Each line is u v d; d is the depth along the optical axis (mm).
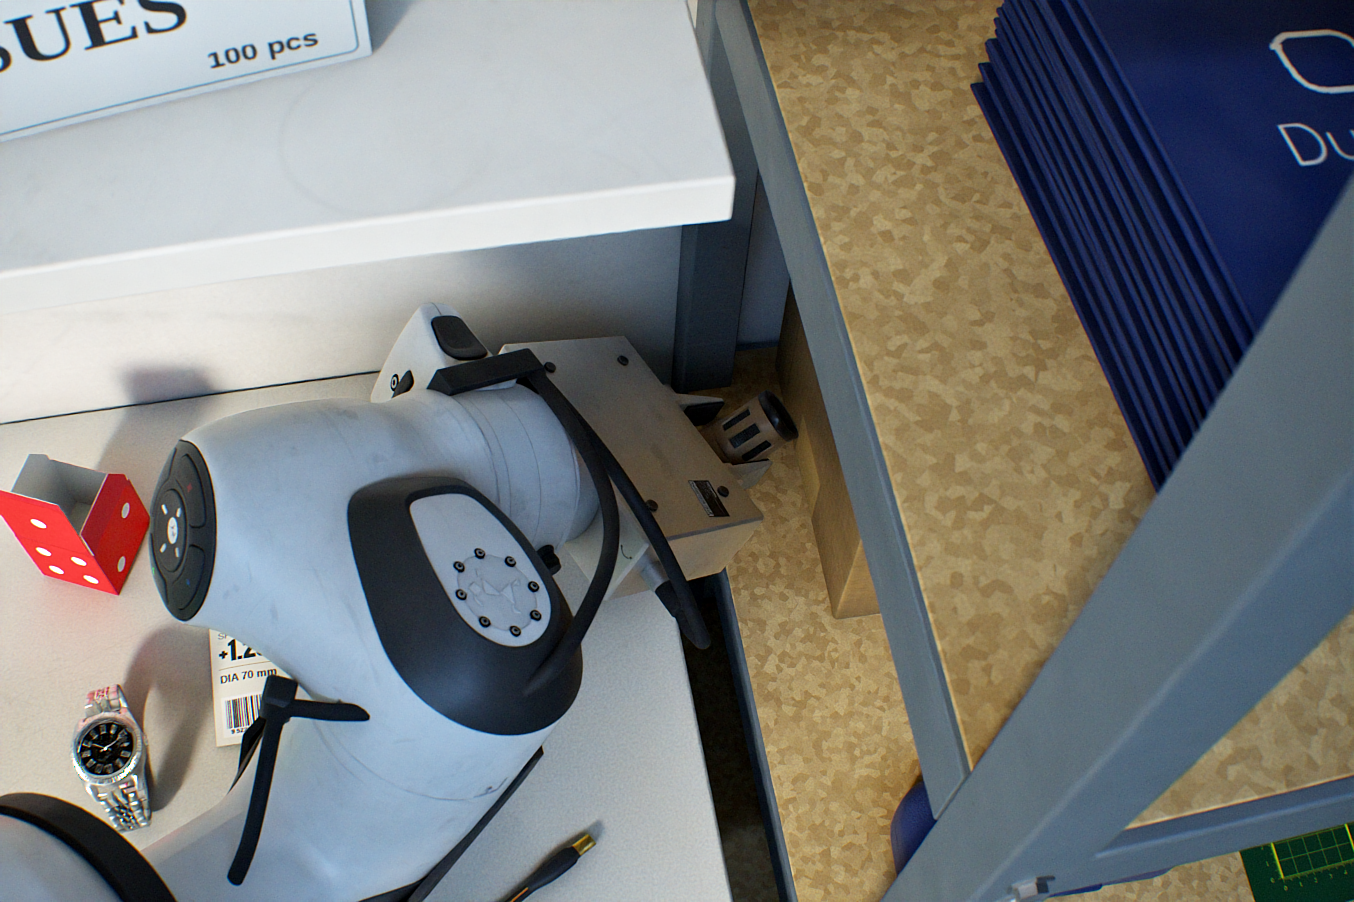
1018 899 418
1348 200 195
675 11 470
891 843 768
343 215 421
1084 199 496
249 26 427
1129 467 482
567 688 543
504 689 518
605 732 782
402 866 574
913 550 463
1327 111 453
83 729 718
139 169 428
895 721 813
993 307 514
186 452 539
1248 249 420
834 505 806
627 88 451
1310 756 431
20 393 846
